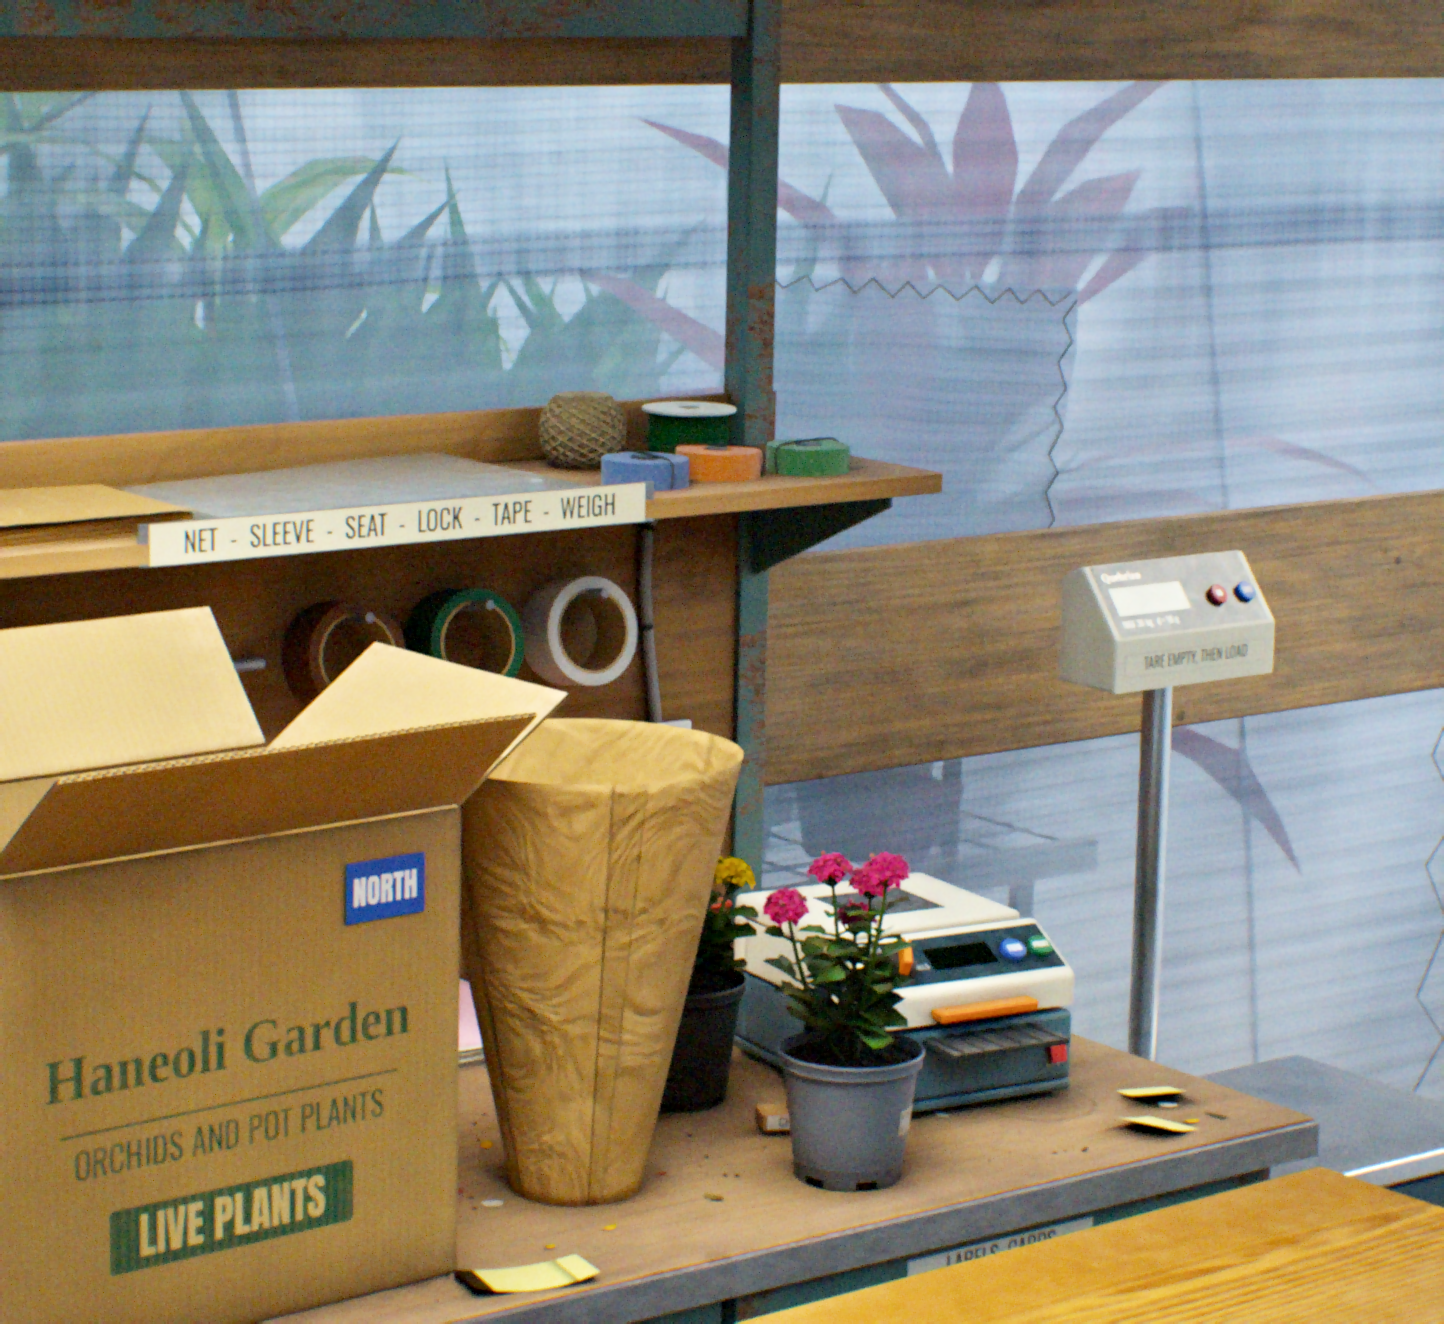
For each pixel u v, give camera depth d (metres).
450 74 3.692
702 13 3.772
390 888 2.878
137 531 3.213
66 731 3.004
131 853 2.727
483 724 2.799
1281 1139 3.385
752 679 3.932
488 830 3.036
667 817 3.033
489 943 3.078
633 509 3.514
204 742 3.068
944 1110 3.410
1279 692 4.504
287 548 3.300
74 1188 2.741
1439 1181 3.993
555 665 3.704
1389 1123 4.065
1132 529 4.322
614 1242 3.053
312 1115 2.865
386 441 3.651
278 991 2.829
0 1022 2.681
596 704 3.824
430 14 3.586
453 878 2.917
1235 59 4.306
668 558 3.850
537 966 3.061
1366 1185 2.960
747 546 3.901
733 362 3.879
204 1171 2.810
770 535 3.883
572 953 3.052
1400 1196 2.936
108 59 3.473
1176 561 4.119
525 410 3.741
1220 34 4.286
